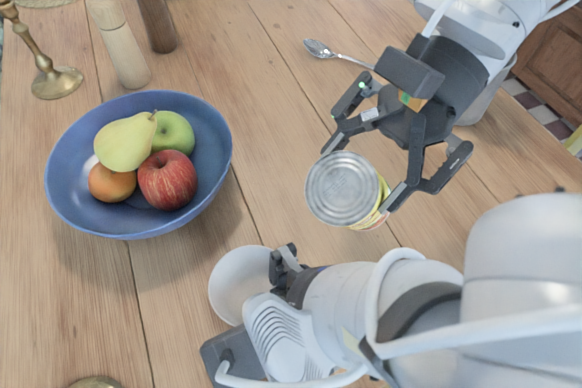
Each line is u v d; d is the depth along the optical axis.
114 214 0.507
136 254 0.499
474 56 0.329
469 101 0.348
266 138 0.615
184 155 0.498
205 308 0.459
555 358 0.105
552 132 1.620
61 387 0.409
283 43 0.759
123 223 0.495
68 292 0.470
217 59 0.730
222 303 0.435
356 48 0.749
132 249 0.503
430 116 0.358
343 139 0.393
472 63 0.330
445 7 0.274
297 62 0.724
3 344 0.435
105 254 0.499
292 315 0.251
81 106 0.659
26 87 0.687
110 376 0.416
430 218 0.529
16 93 0.678
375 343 0.168
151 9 0.664
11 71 0.713
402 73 0.281
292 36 0.772
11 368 0.420
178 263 0.492
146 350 0.432
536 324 0.104
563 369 0.103
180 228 0.522
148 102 0.582
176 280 0.479
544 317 0.104
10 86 0.689
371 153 0.596
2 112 0.651
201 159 0.562
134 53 0.635
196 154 0.569
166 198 0.477
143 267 0.489
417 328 0.176
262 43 0.759
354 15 0.815
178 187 0.475
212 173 0.539
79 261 0.493
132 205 0.525
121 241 0.510
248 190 0.557
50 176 0.488
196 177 0.507
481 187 0.559
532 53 1.614
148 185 0.469
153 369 0.420
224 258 0.445
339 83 0.690
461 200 0.546
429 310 0.182
